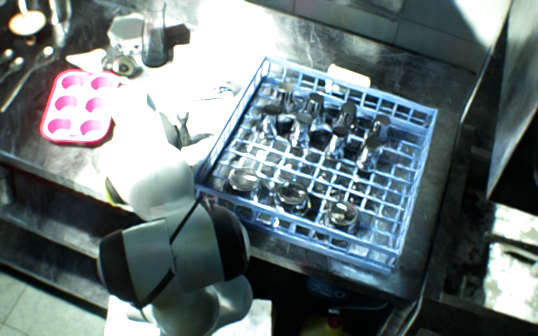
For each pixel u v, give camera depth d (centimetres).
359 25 185.5
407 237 161.1
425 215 166.1
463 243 180.5
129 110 123.9
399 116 188.1
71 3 205.8
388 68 190.0
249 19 193.8
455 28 175.1
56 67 185.6
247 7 190.8
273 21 191.5
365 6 145.0
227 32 200.2
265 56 183.4
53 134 168.9
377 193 168.9
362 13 182.2
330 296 242.1
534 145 102.7
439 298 150.7
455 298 151.2
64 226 193.7
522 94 110.7
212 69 182.3
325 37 189.6
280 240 156.4
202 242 90.7
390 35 184.4
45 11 195.1
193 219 92.8
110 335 153.0
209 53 186.3
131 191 95.0
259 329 159.0
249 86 176.7
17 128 169.2
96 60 185.7
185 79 179.1
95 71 185.2
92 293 215.6
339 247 157.0
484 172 192.0
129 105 124.0
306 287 245.3
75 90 174.9
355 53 190.1
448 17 173.4
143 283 89.5
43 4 193.5
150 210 94.2
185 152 170.4
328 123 182.9
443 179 174.6
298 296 245.0
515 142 105.3
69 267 220.7
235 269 92.6
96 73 179.9
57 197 200.1
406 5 175.3
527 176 107.9
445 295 151.4
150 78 186.6
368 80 188.2
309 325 212.7
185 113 164.3
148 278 89.3
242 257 92.3
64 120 168.9
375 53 187.7
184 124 165.1
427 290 151.8
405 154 177.7
